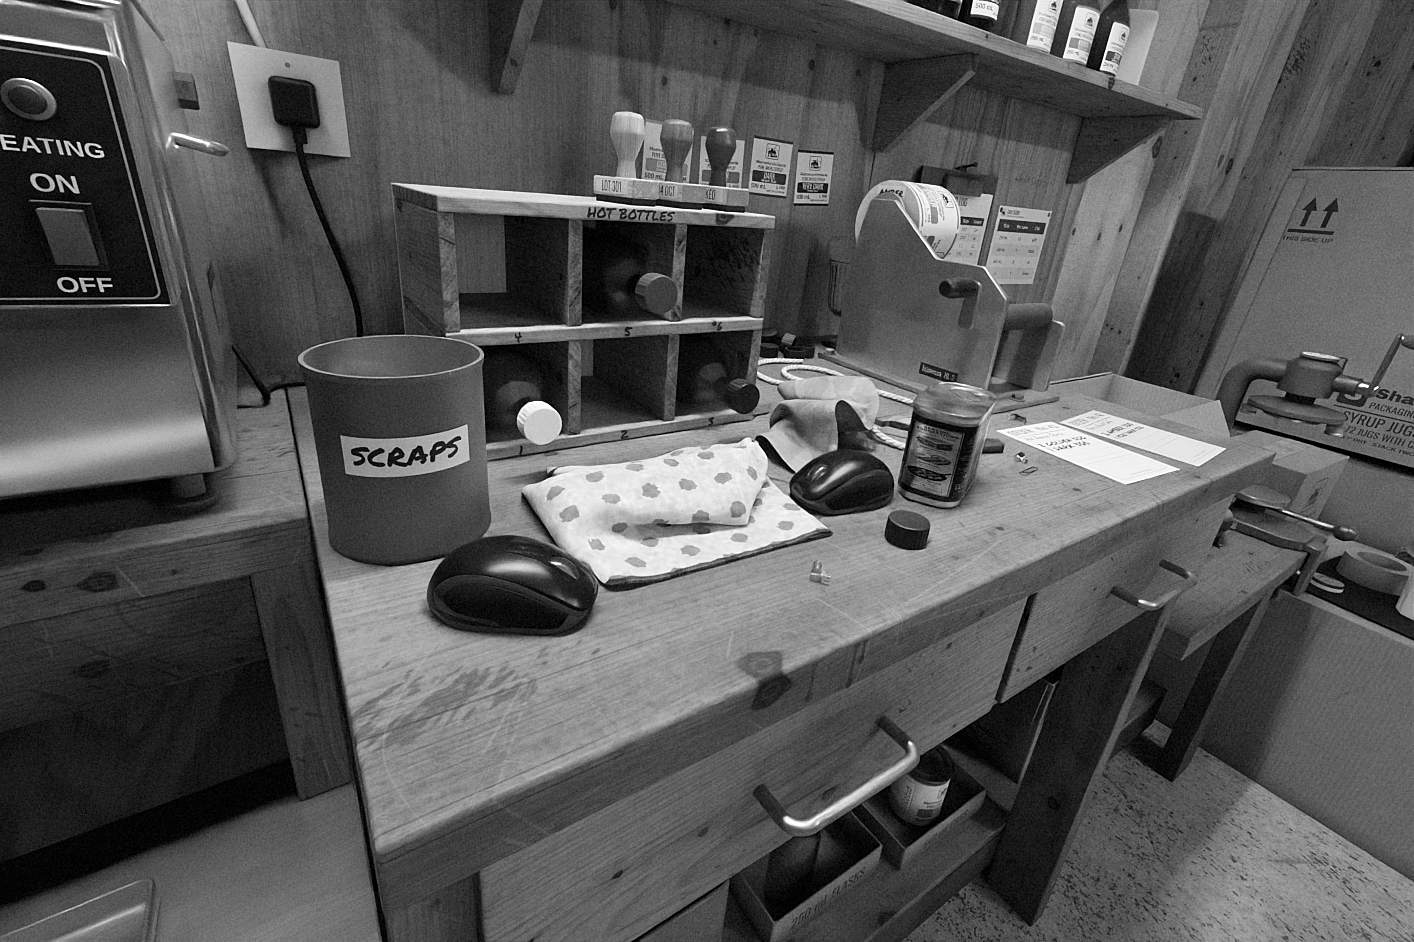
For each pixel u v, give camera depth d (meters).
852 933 0.921
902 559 0.450
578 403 0.567
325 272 0.690
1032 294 1.496
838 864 1.008
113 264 0.325
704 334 0.724
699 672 0.328
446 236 0.457
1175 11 1.581
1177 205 1.769
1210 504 0.679
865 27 0.820
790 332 1.107
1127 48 1.252
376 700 0.291
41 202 0.303
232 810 0.505
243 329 0.668
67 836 0.480
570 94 0.766
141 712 0.585
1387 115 2.692
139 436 0.383
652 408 0.643
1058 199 1.417
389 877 0.235
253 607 0.459
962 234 1.246
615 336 0.562
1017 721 1.164
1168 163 1.763
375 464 0.363
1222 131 1.944
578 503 0.419
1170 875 1.212
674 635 0.353
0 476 0.356
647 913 0.366
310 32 0.614
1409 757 1.230
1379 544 1.585
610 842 0.322
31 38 0.288
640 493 0.438
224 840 0.484
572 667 0.323
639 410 0.653
